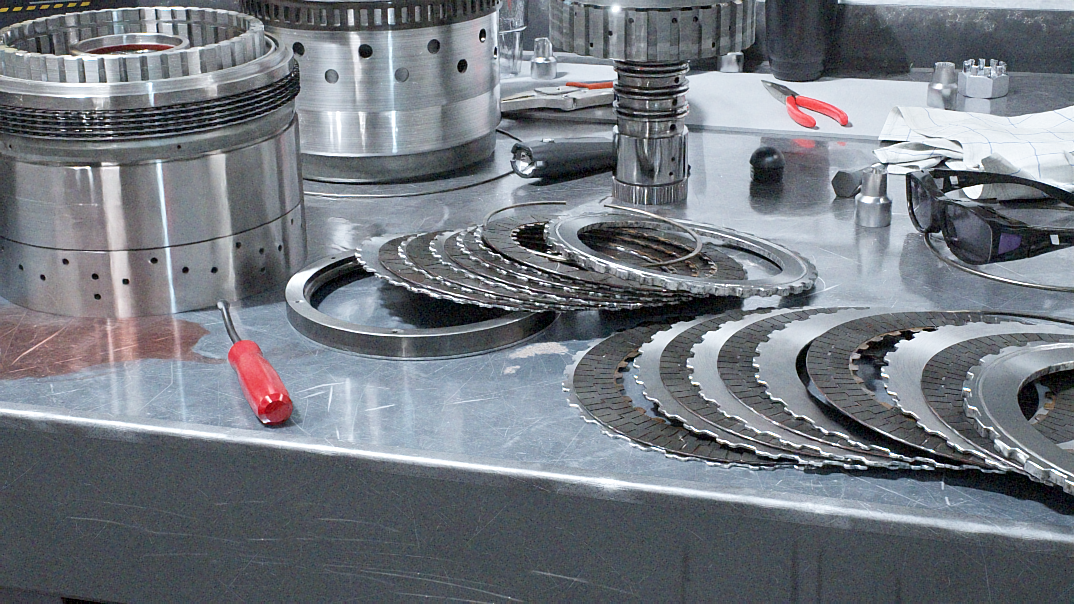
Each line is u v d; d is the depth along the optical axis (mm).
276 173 1134
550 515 871
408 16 1342
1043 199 1324
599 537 867
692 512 846
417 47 1356
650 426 910
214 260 1105
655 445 887
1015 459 827
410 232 1194
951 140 1444
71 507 964
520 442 901
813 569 837
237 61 1107
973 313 1047
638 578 869
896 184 1373
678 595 866
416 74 1364
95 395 973
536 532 877
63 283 1093
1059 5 1739
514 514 877
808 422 889
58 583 988
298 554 929
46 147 1061
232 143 1093
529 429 917
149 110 1048
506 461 879
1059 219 1274
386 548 910
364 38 1343
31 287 1107
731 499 837
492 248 1109
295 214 1170
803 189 1364
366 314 1096
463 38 1382
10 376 1003
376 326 1075
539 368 1002
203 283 1105
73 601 1144
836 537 827
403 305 1112
